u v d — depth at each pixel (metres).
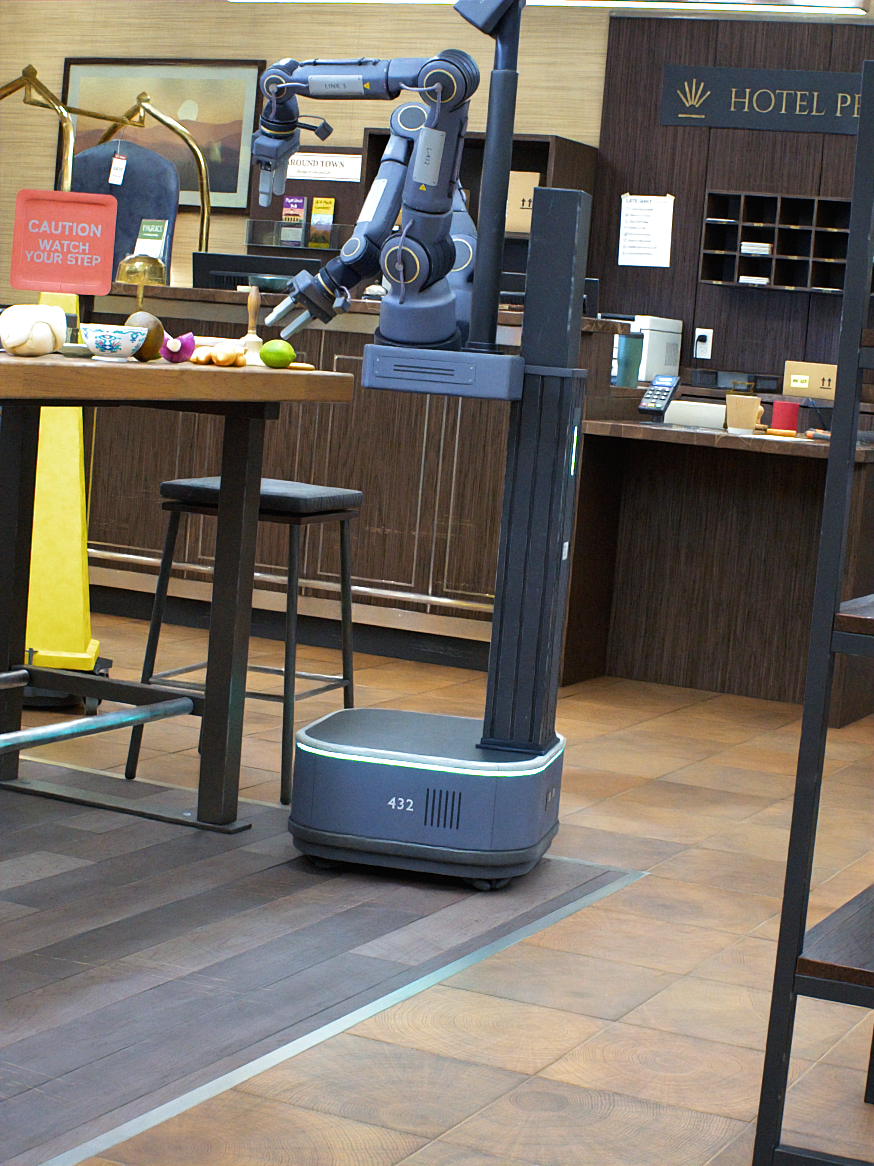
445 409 6.901
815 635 2.540
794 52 8.690
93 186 8.443
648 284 9.012
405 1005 3.414
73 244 5.614
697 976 3.707
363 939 3.769
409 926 3.879
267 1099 2.937
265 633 7.261
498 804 4.108
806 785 2.555
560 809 4.972
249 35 9.725
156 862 4.175
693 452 6.898
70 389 3.647
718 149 8.850
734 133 8.817
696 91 8.863
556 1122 2.943
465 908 4.035
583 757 5.628
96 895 3.897
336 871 4.230
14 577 4.652
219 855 4.274
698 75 8.854
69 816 4.486
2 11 10.269
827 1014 3.539
